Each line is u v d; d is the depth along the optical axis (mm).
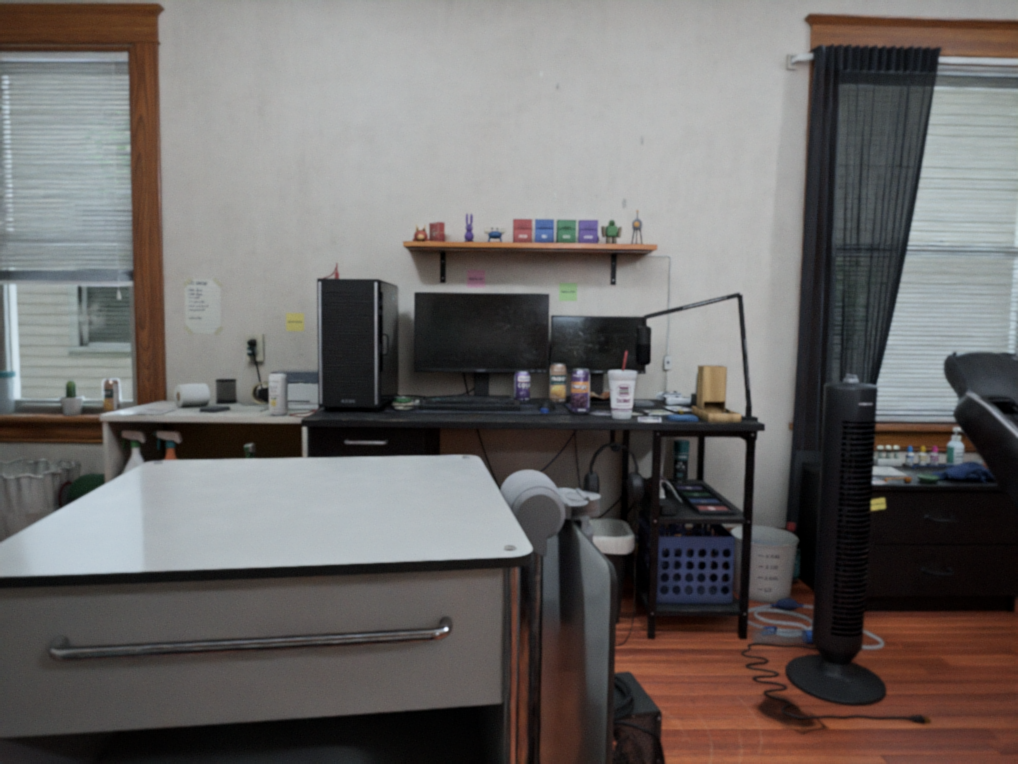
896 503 2475
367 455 2271
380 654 576
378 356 2357
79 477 2722
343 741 752
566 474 2963
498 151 2852
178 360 2908
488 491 782
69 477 2773
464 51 2818
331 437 2265
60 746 633
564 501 765
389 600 574
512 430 2945
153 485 789
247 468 886
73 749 658
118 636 542
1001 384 2004
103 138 2859
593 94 2837
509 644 587
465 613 585
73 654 513
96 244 2935
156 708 551
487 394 2827
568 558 781
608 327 2767
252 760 716
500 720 618
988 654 2223
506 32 2814
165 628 547
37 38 2777
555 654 847
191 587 548
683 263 2896
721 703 1928
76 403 2893
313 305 2895
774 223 2886
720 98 2843
